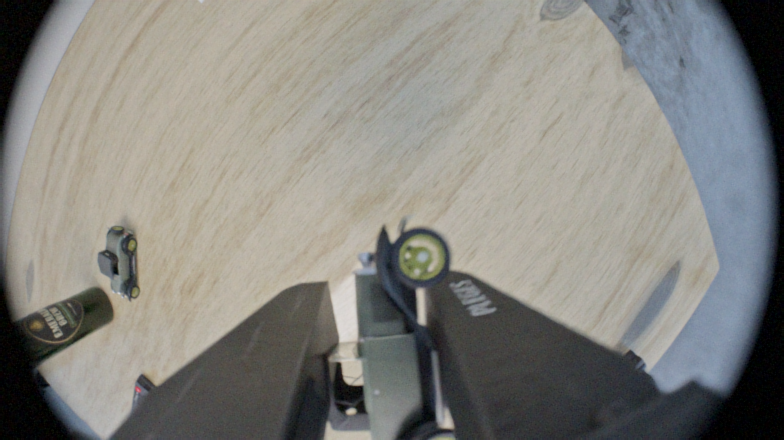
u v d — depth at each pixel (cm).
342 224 22.8
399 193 22.5
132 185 21.8
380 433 6.2
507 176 22.5
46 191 21.3
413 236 7.6
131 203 22.0
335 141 21.9
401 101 21.6
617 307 24.9
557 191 22.8
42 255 22.5
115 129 20.8
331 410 6.3
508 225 23.1
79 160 21.0
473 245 23.2
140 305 23.6
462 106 21.7
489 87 21.5
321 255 23.1
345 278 23.4
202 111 21.1
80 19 17.9
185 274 23.1
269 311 7.1
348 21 20.5
